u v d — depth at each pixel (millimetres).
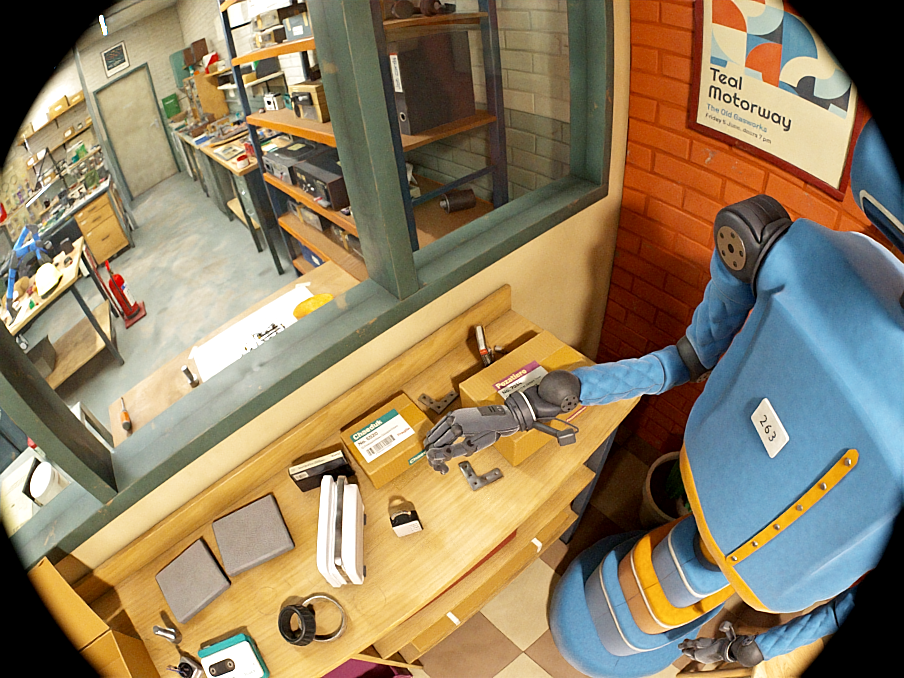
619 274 1391
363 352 822
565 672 1116
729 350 518
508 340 985
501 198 1538
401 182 1212
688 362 705
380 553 669
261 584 628
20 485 670
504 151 1416
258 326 1203
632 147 1070
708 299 593
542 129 1289
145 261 3509
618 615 887
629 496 1566
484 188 1696
